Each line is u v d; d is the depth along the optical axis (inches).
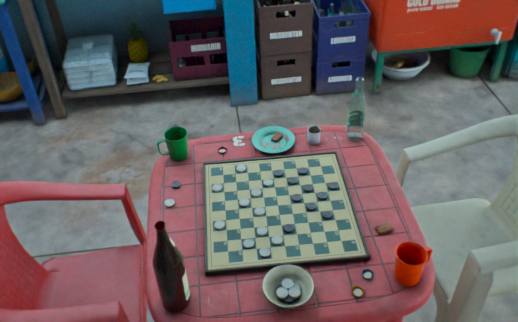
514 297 87.51
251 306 55.40
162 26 143.80
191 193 68.46
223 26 135.54
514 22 123.93
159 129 125.73
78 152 120.46
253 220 63.84
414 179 109.38
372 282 57.04
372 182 68.64
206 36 136.62
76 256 76.41
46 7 137.27
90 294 71.38
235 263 59.09
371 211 64.82
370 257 59.57
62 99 131.27
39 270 72.18
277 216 64.17
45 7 137.25
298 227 62.71
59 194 71.15
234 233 62.41
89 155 119.49
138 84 130.64
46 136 125.44
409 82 136.41
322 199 65.88
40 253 98.60
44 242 100.59
